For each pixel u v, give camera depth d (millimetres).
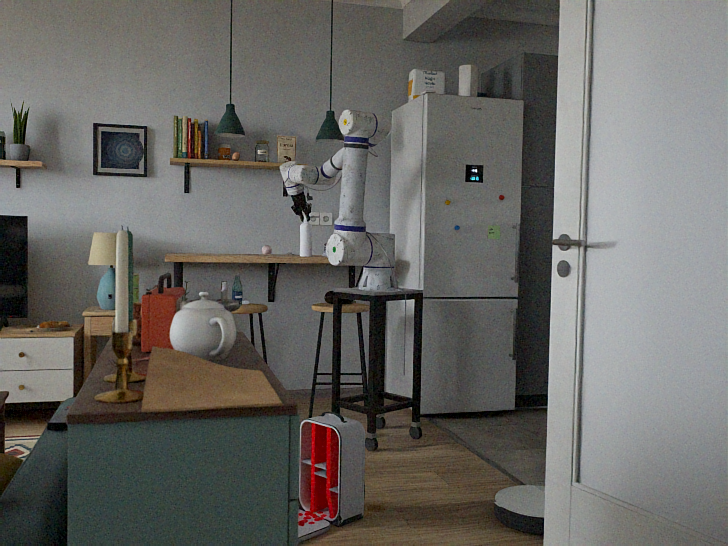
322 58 4554
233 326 1539
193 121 4364
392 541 2462
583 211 2130
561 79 2199
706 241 1792
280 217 4531
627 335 2006
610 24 2054
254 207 4485
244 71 4430
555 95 4333
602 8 2080
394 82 4686
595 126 2104
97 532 1105
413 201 4203
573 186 2158
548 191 4351
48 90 4144
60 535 1138
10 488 1222
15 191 4123
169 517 1133
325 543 2435
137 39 4258
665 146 1895
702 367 1803
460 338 4127
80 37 4176
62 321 3981
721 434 1759
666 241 1894
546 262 4369
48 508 1140
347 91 4606
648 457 1947
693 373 1826
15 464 1626
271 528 1177
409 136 4282
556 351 2223
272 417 1169
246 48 4427
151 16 4273
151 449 1121
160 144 4320
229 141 4426
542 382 4400
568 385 2179
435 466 3286
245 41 4424
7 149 4102
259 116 4467
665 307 1898
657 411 1921
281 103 4499
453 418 4177
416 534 2524
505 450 3559
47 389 3786
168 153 4335
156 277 4350
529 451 3550
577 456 2164
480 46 4832
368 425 3495
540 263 4359
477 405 4175
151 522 1126
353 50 4604
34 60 4117
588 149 2128
